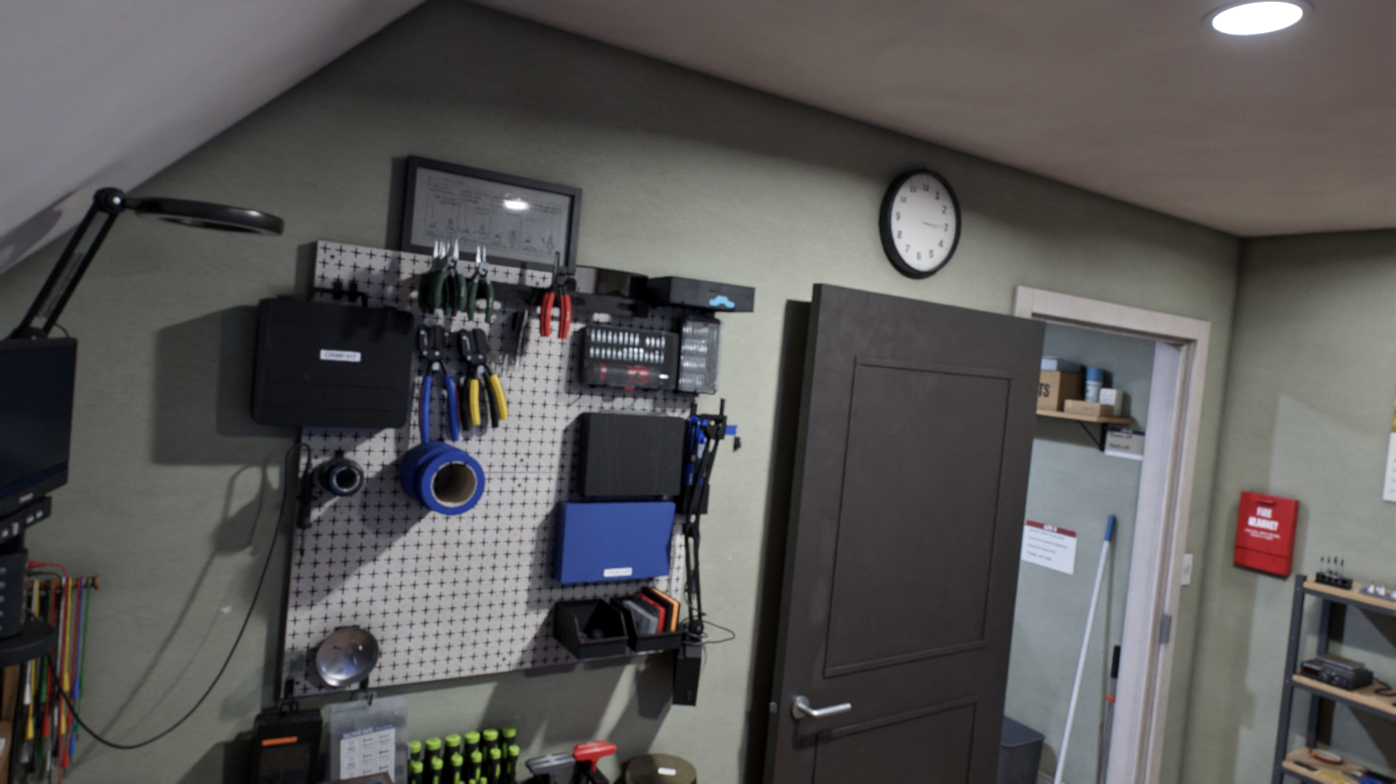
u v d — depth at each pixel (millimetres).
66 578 1289
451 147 1602
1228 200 2591
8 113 627
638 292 1762
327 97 1483
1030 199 2494
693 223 1894
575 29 1690
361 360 1462
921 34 1550
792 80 1871
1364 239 2820
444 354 1603
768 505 2067
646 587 1856
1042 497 3785
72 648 1350
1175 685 3135
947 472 2274
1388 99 1649
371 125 1525
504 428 1698
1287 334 2996
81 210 1216
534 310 1690
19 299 1282
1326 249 2911
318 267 1476
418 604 1613
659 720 1948
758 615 2077
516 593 1717
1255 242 3105
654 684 1933
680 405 1887
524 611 1728
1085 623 3572
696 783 1828
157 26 667
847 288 2009
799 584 1996
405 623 1603
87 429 1338
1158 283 2877
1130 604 3148
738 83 1927
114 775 1393
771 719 2015
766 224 2000
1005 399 2394
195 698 1447
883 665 2183
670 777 1814
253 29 885
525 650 1758
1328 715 2819
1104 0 1346
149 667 1408
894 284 2232
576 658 1657
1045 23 1453
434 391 1598
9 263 1232
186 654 1434
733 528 2017
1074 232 2615
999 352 2361
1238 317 3138
